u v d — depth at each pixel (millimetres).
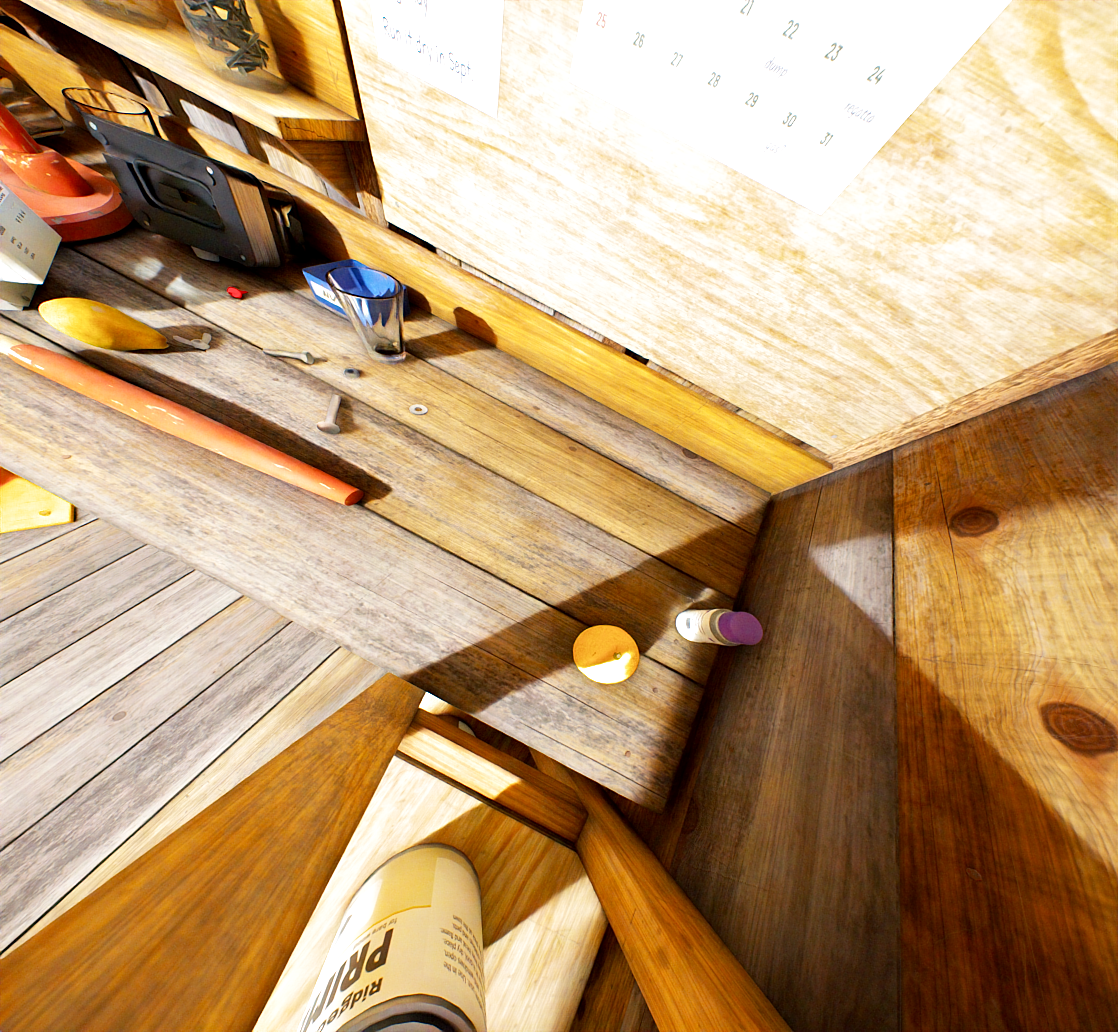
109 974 73
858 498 414
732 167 271
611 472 483
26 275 330
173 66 316
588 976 254
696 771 319
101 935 77
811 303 323
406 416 434
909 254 268
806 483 531
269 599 291
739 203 287
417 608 319
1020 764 169
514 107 299
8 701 752
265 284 487
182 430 314
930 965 149
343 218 475
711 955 188
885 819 197
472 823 280
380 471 383
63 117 554
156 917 85
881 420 385
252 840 117
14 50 484
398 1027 154
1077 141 200
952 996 140
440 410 455
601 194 324
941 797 182
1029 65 188
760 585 436
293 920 100
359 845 257
